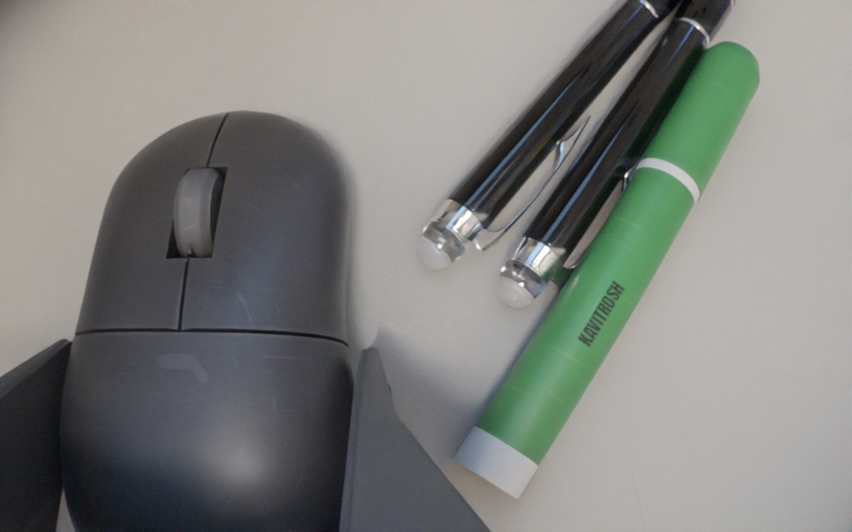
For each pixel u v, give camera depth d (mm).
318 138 147
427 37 176
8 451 109
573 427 158
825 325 167
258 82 171
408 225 166
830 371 165
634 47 170
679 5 184
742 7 186
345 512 85
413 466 95
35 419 120
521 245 157
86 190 162
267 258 126
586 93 164
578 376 146
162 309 121
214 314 120
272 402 117
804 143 178
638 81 166
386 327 160
